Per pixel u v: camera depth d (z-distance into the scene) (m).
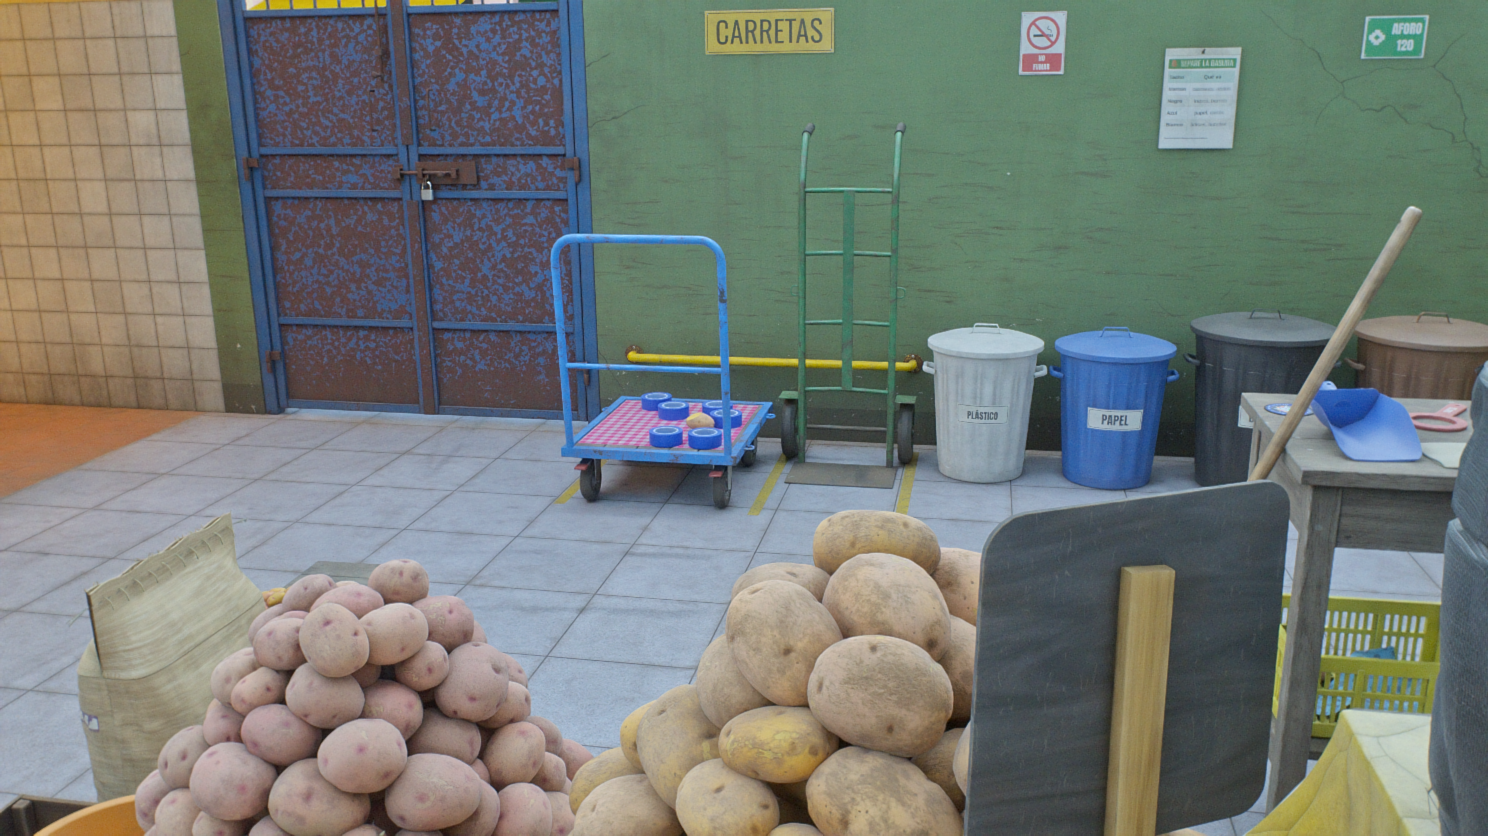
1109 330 4.632
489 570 3.677
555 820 1.418
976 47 4.460
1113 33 4.355
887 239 4.709
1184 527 0.650
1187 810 0.704
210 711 1.378
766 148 4.710
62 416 5.480
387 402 5.369
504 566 3.706
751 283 4.863
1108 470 4.312
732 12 4.596
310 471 4.650
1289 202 4.386
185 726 2.197
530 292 5.097
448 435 5.110
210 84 5.103
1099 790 0.677
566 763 1.567
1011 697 0.641
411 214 5.087
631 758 0.892
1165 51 4.337
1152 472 4.523
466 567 3.702
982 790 0.650
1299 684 2.117
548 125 4.893
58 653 3.166
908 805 0.704
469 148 4.969
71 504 4.309
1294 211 4.391
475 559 3.764
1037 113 4.478
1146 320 4.595
